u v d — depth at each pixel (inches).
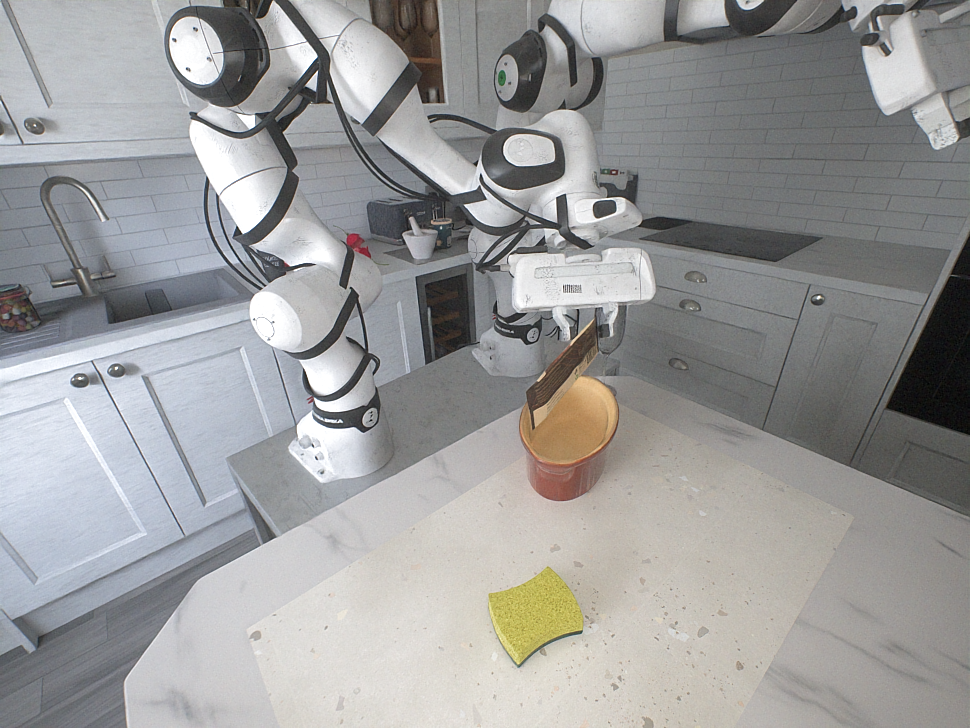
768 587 19.94
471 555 22.03
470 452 29.07
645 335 83.41
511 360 43.86
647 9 24.26
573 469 23.82
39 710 48.20
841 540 22.00
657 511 24.05
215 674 17.62
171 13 50.45
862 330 57.67
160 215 66.48
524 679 17.01
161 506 57.59
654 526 23.17
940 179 64.26
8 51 43.98
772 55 74.32
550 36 28.39
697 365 77.17
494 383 43.44
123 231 64.37
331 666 17.69
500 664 17.51
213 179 24.64
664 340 80.60
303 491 31.28
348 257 28.19
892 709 15.72
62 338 48.57
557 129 23.52
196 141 24.10
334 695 16.77
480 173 23.46
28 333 50.03
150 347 50.73
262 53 21.26
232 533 67.56
